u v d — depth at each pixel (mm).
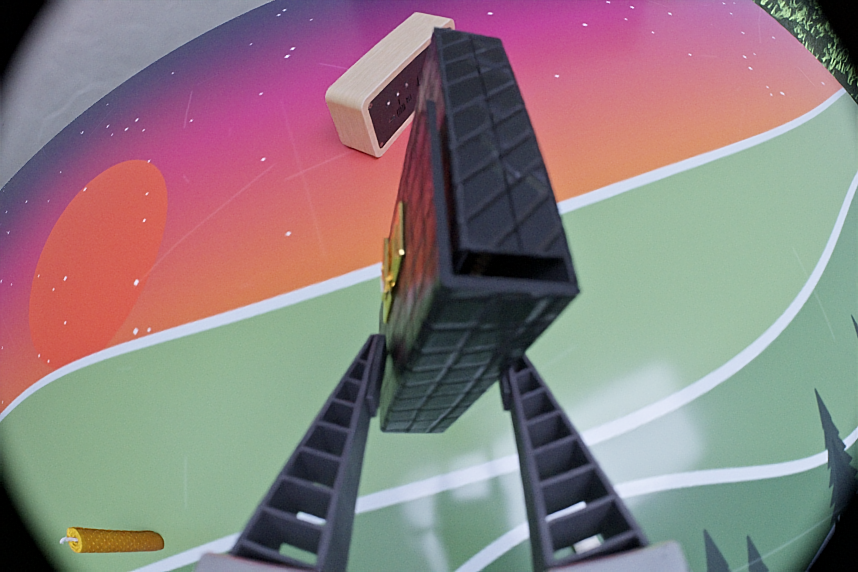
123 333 337
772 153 348
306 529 72
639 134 369
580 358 288
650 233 323
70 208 436
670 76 406
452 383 114
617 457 254
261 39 523
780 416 240
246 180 395
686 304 293
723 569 199
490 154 90
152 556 243
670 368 275
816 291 277
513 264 106
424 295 84
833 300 269
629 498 240
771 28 470
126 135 479
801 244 299
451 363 101
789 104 381
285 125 423
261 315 329
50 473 275
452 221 83
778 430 236
